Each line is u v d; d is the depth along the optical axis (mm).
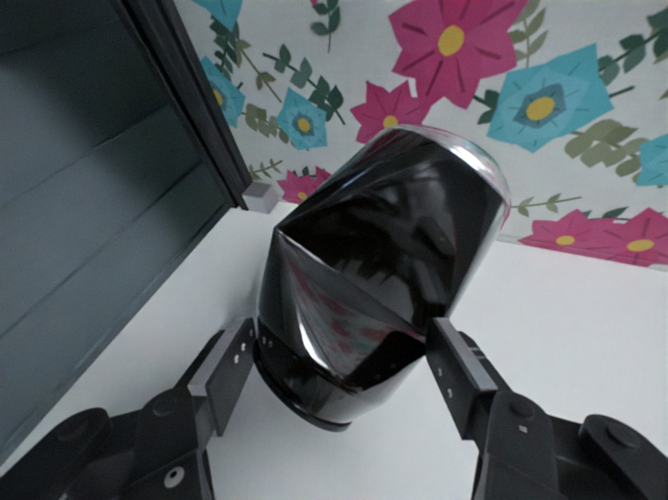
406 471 145
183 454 53
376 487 142
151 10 168
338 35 161
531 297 201
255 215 303
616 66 128
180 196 785
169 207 758
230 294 236
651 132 142
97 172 575
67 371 606
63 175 521
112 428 63
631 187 167
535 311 194
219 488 150
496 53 140
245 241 277
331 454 154
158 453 54
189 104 212
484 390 70
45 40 458
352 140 214
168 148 721
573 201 187
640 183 163
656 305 187
